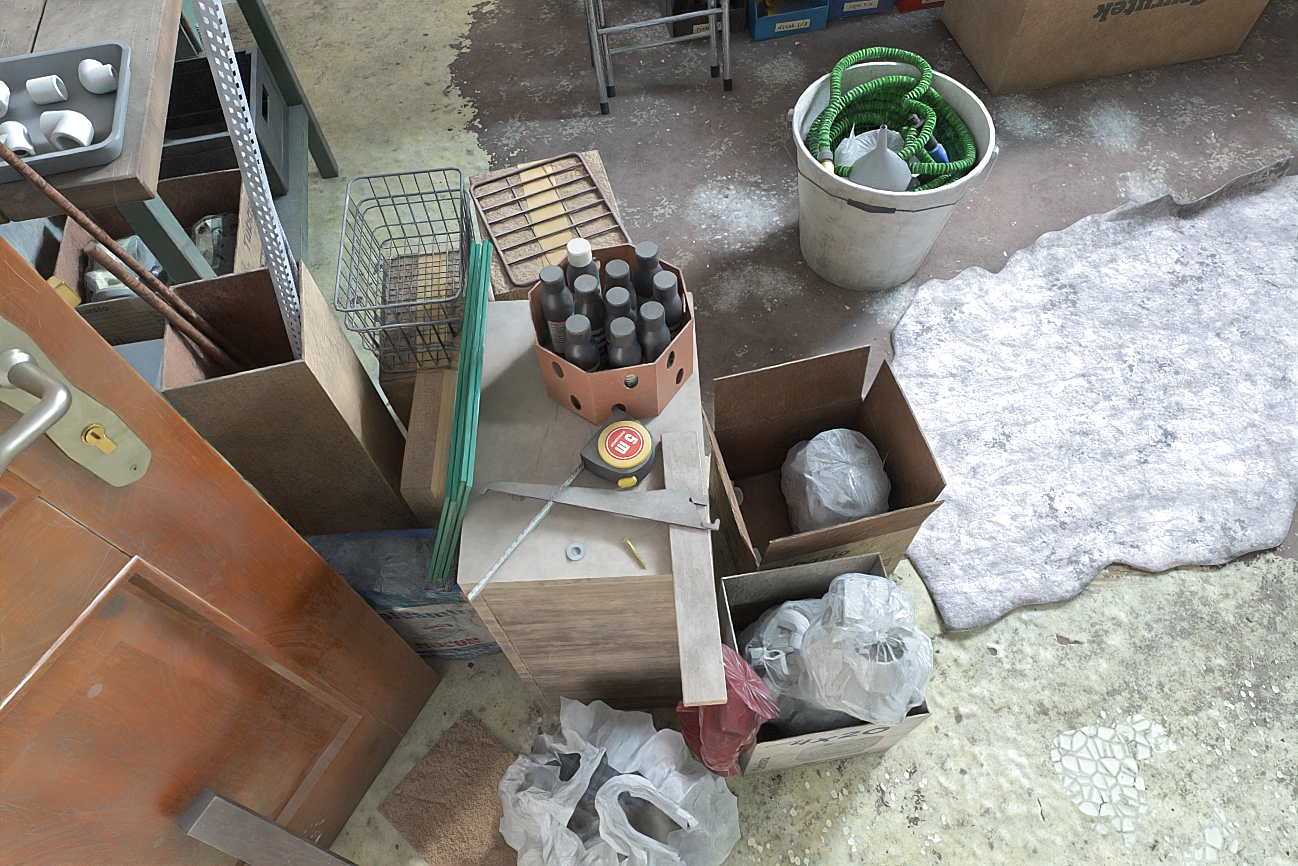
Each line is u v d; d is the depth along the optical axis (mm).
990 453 1638
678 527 880
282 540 880
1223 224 1927
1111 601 1482
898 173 1599
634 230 1977
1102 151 2067
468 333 966
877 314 1827
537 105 2220
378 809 1339
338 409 1084
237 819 939
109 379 616
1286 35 2278
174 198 1643
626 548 885
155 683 800
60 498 620
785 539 1196
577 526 899
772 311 1840
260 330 1156
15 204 956
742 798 1334
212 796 920
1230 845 1279
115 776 803
